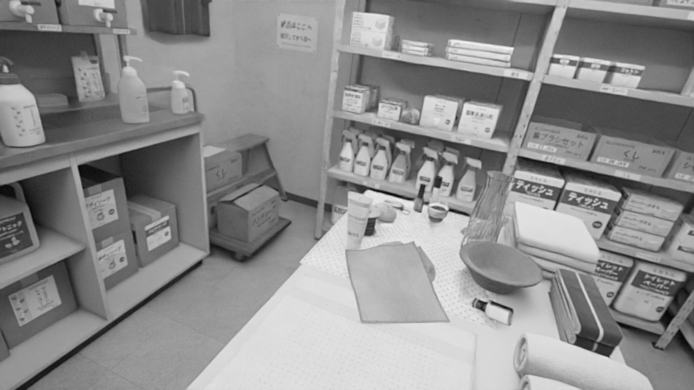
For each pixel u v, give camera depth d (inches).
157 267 68.06
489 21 73.93
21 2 42.29
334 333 22.59
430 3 76.68
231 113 104.42
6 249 43.24
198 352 56.47
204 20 82.84
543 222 33.98
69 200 46.75
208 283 71.42
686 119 67.83
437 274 30.19
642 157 59.94
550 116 76.26
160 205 70.28
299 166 104.64
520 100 76.75
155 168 70.84
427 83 83.02
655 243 64.63
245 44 96.45
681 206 61.04
